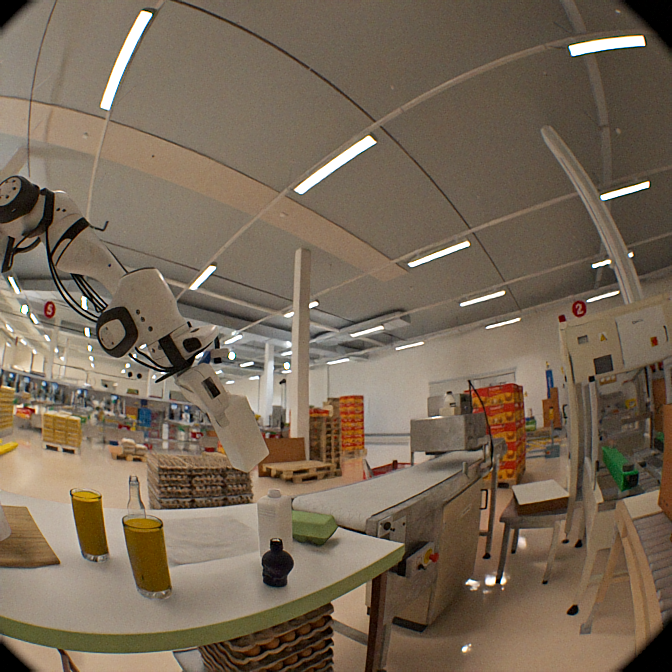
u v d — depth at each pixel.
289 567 0.378
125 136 3.352
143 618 0.188
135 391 14.696
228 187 5.196
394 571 0.683
